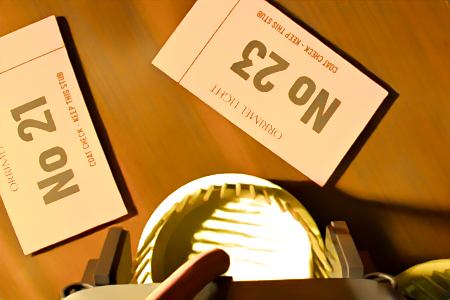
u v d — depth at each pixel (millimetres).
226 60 289
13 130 270
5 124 269
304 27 299
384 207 307
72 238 278
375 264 307
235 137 293
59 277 277
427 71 311
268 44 293
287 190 298
